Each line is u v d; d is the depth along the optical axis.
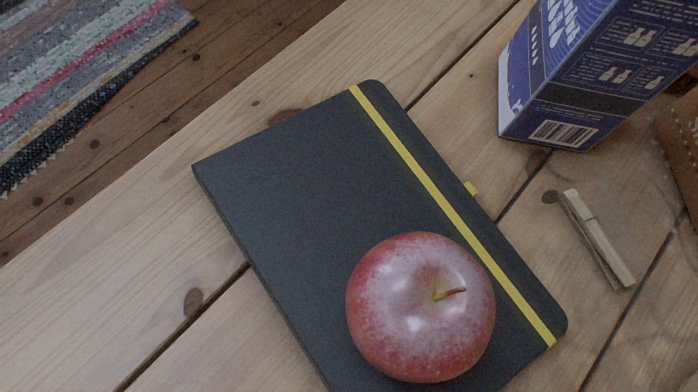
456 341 0.224
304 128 0.331
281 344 0.289
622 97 0.310
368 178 0.323
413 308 0.226
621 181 0.370
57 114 1.099
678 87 0.411
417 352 0.222
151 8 1.249
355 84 0.369
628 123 0.393
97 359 0.272
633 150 0.384
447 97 0.377
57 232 0.295
